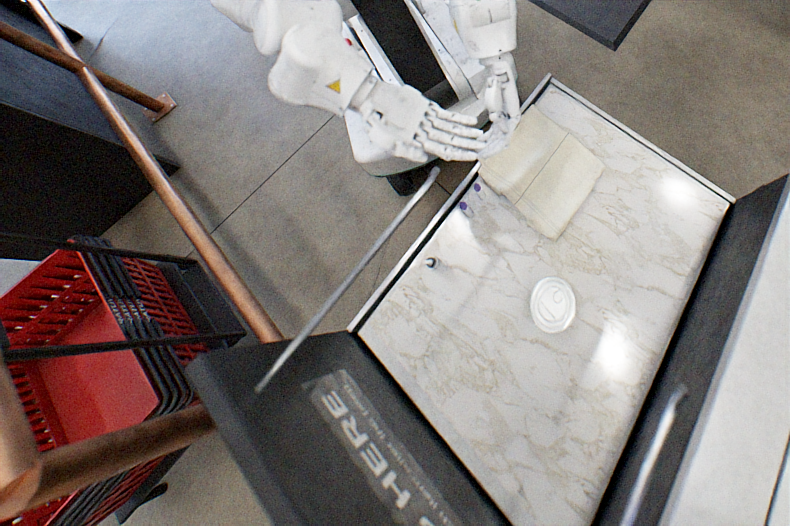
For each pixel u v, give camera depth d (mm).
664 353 708
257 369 470
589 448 644
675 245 801
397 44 1071
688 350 646
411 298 767
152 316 1024
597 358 707
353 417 533
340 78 528
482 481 629
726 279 661
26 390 988
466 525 527
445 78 1190
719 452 464
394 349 725
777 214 615
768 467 456
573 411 670
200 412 610
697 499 445
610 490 628
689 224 821
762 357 510
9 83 1205
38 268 975
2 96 1127
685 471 462
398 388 700
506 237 820
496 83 622
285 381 490
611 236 814
